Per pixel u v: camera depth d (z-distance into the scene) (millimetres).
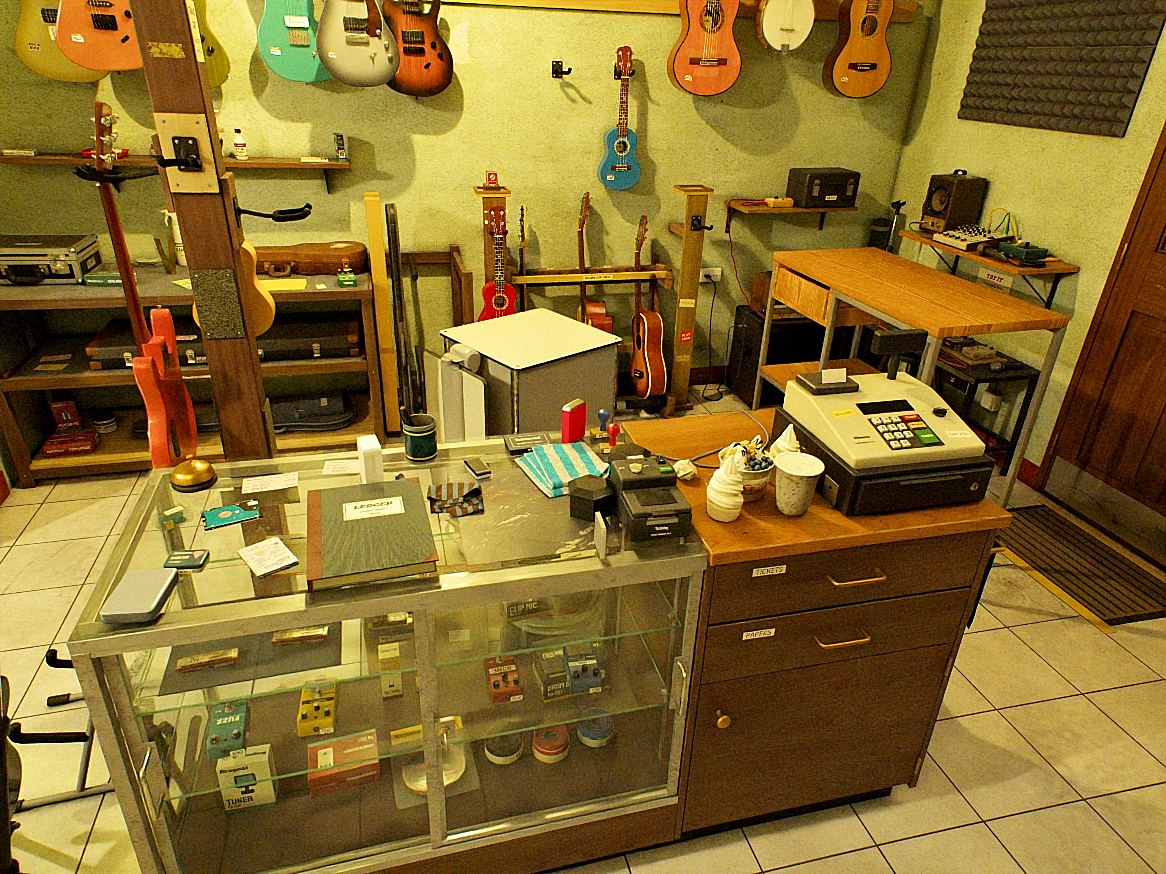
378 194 3332
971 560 1626
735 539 1459
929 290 2783
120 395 3695
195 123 1771
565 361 2414
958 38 3734
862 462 1518
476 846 1624
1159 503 2977
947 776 2088
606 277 3771
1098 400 3175
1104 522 3189
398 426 3596
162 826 1407
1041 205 3350
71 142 3209
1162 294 2885
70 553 2847
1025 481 3553
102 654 1200
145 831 1375
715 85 3563
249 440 2147
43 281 3087
